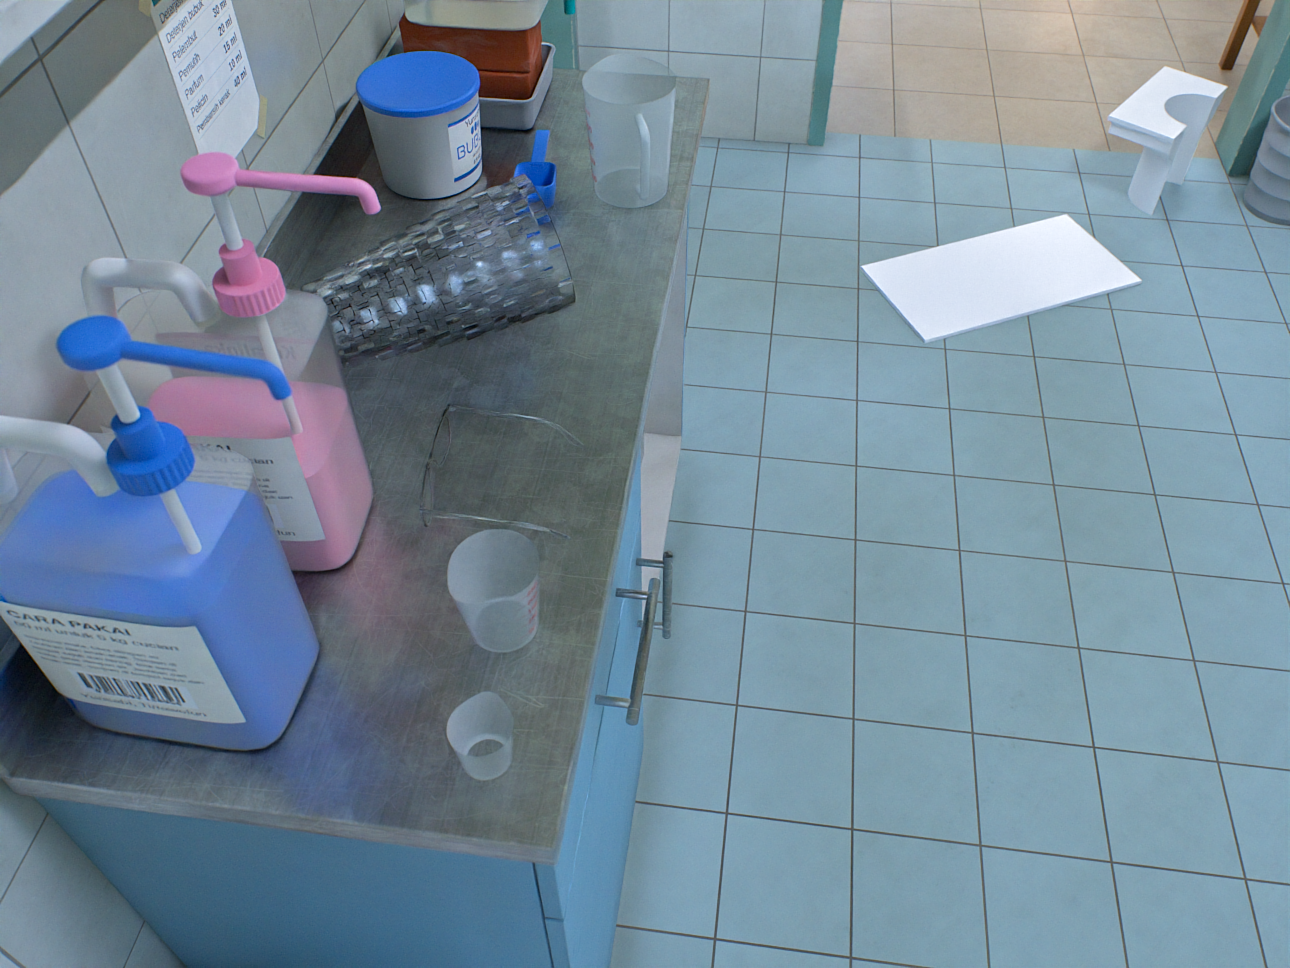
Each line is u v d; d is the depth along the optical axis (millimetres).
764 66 2972
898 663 1950
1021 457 2291
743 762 1821
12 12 543
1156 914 1650
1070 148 3107
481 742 901
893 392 2426
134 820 935
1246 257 2758
